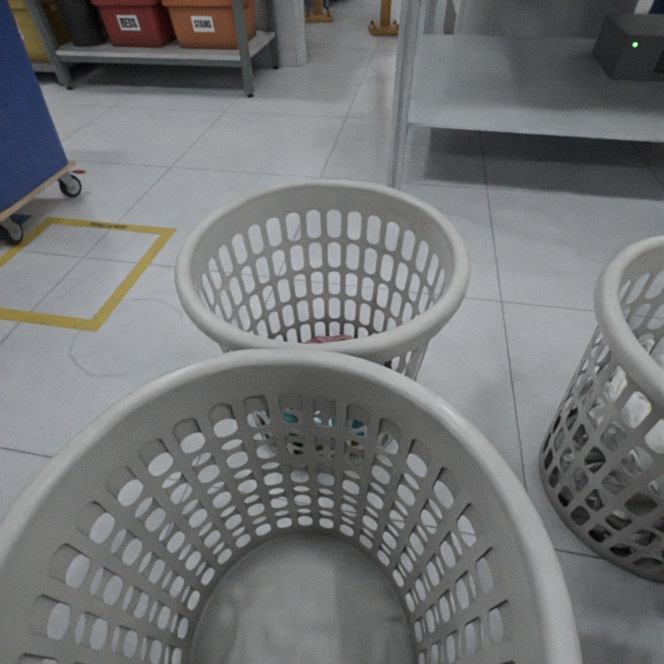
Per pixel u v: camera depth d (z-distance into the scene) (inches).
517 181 61.36
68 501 14.17
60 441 33.82
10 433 34.43
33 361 39.70
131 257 50.69
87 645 15.14
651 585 26.03
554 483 29.62
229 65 84.97
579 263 47.96
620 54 60.62
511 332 40.87
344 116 80.20
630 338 18.65
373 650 22.98
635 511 24.90
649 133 49.43
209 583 24.41
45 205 59.68
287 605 24.51
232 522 29.19
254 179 63.61
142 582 18.60
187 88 93.71
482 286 45.61
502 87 61.60
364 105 83.98
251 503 23.55
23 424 34.99
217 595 24.94
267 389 17.76
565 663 10.04
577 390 24.80
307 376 17.20
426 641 20.55
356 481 21.62
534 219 54.39
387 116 79.72
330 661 22.70
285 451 20.91
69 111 85.41
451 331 41.14
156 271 48.71
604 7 85.04
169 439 17.25
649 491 20.78
